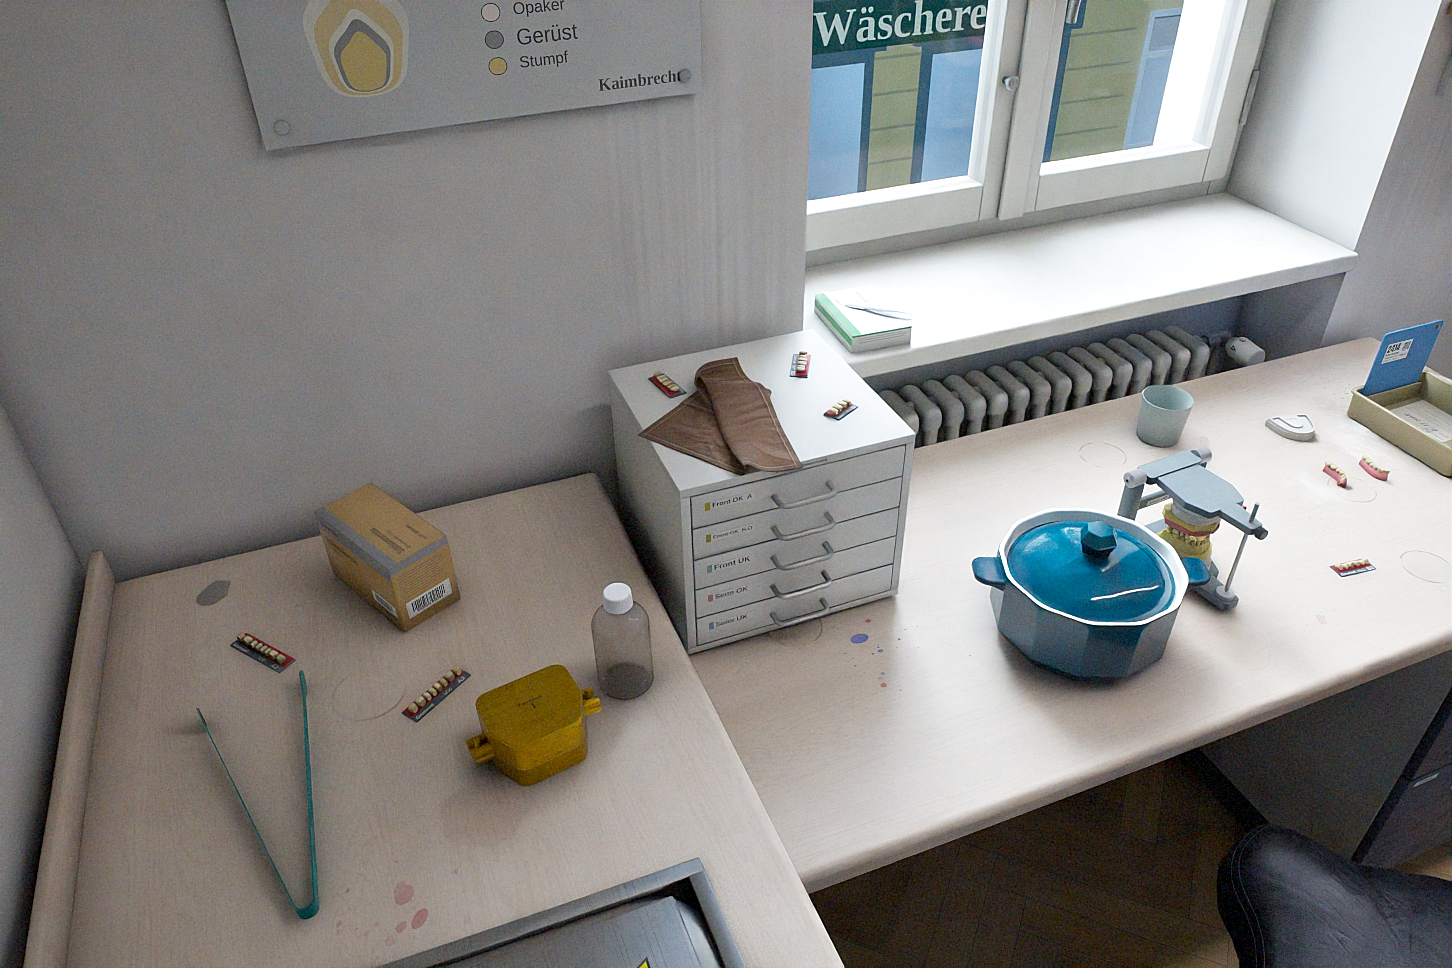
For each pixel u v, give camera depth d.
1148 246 1.870
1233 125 1.968
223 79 1.058
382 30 1.076
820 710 1.237
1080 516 1.363
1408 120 1.715
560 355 1.380
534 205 1.253
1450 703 1.510
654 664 1.166
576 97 1.187
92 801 1.026
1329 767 1.755
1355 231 1.835
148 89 1.038
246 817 1.009
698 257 1.374
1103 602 1.210
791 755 1.184
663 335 1.421
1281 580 1.405
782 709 1.239
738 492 1.185
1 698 0.972
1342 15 1.759
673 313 1.408
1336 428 1.703
